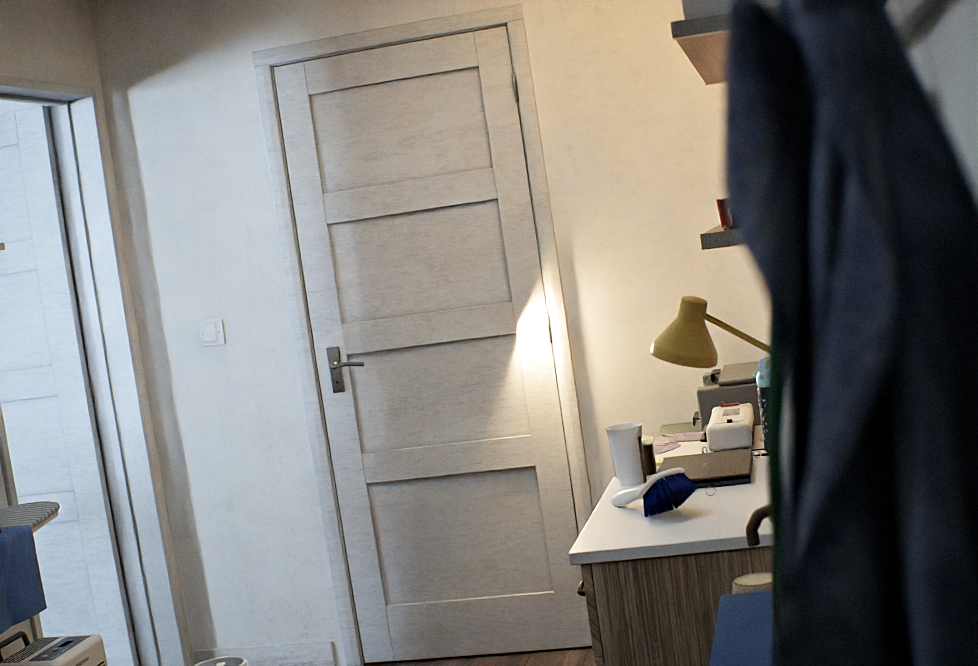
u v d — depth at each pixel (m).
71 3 4.506
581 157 4.372
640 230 4.359
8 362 4.674
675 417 4.397
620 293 4.392
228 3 4.546
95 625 4.718
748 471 3.112
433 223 4.502
